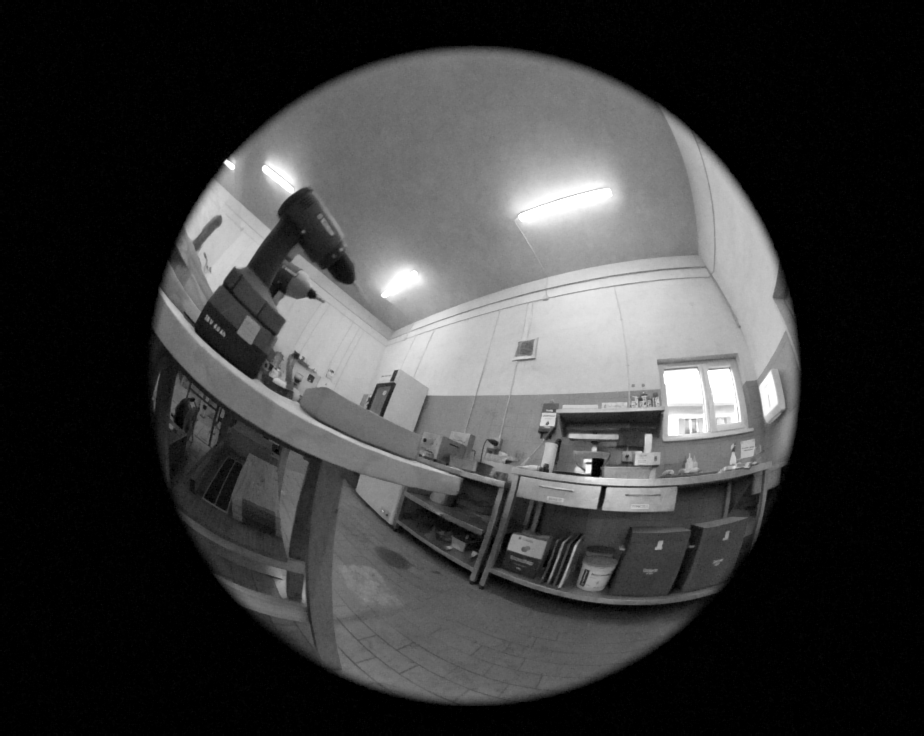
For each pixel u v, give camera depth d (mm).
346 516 1380
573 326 2360
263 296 149
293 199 136
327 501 330
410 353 4524
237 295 113
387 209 2508
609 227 1929
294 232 168
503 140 1334
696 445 968
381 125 1117
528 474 1174
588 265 2604
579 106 596
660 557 476
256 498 357
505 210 2266
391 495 1776
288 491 1135
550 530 1434
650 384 1497
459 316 4042
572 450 1718
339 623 246
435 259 3360
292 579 265
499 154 1528
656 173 897
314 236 196
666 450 1157
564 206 1886
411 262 3521
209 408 1042
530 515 1552
